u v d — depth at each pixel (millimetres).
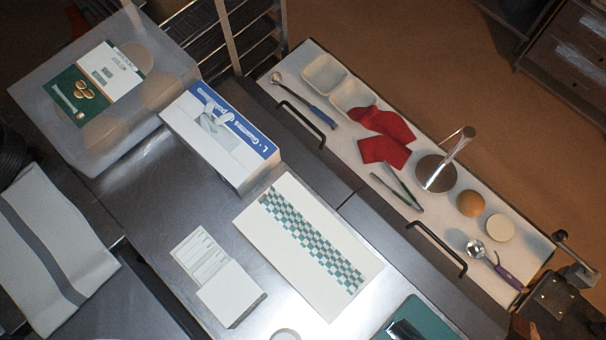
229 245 898
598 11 2068
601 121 2513
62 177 950
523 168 2560
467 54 2839
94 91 910
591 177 2541
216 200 932
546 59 2492
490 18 2941
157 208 925
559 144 2615
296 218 851
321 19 2936
